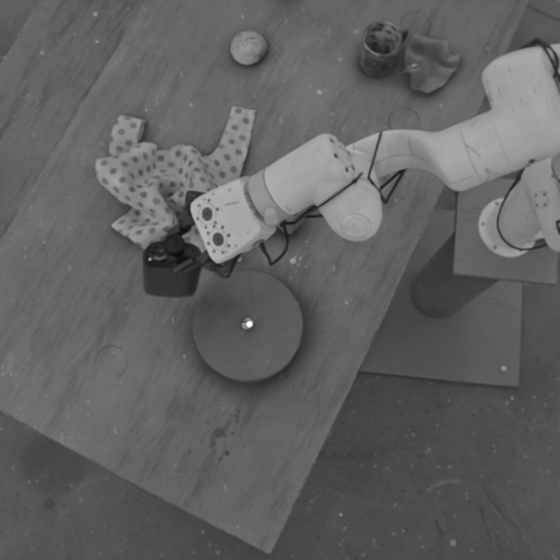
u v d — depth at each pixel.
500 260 1.492
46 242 1.434
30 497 2.036
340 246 1.437
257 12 1.548
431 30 1.543
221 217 1.029
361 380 2.117
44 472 2.051
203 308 1.319
